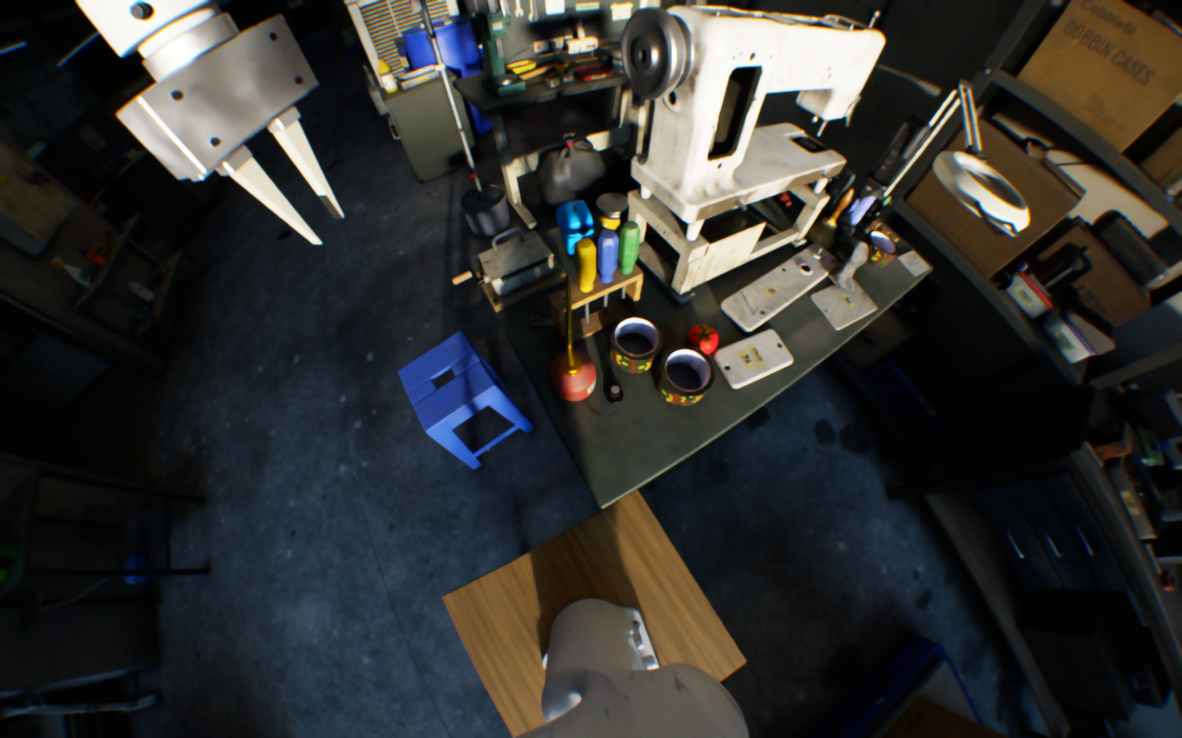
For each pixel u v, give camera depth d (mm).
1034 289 523
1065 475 468
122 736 602
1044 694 515
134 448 1365
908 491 1024
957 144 544
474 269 717
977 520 879
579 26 1215
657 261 674
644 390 572
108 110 2169
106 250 1197
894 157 511
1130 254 323
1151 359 272
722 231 733
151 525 968
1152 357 269
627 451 528
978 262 626
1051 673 518
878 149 989
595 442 537
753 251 648
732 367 568
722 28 246
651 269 665
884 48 741
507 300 646
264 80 153
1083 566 421
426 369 976
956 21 501
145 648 819
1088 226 419
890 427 1125
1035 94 317
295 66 169
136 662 743
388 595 1077
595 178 1736
